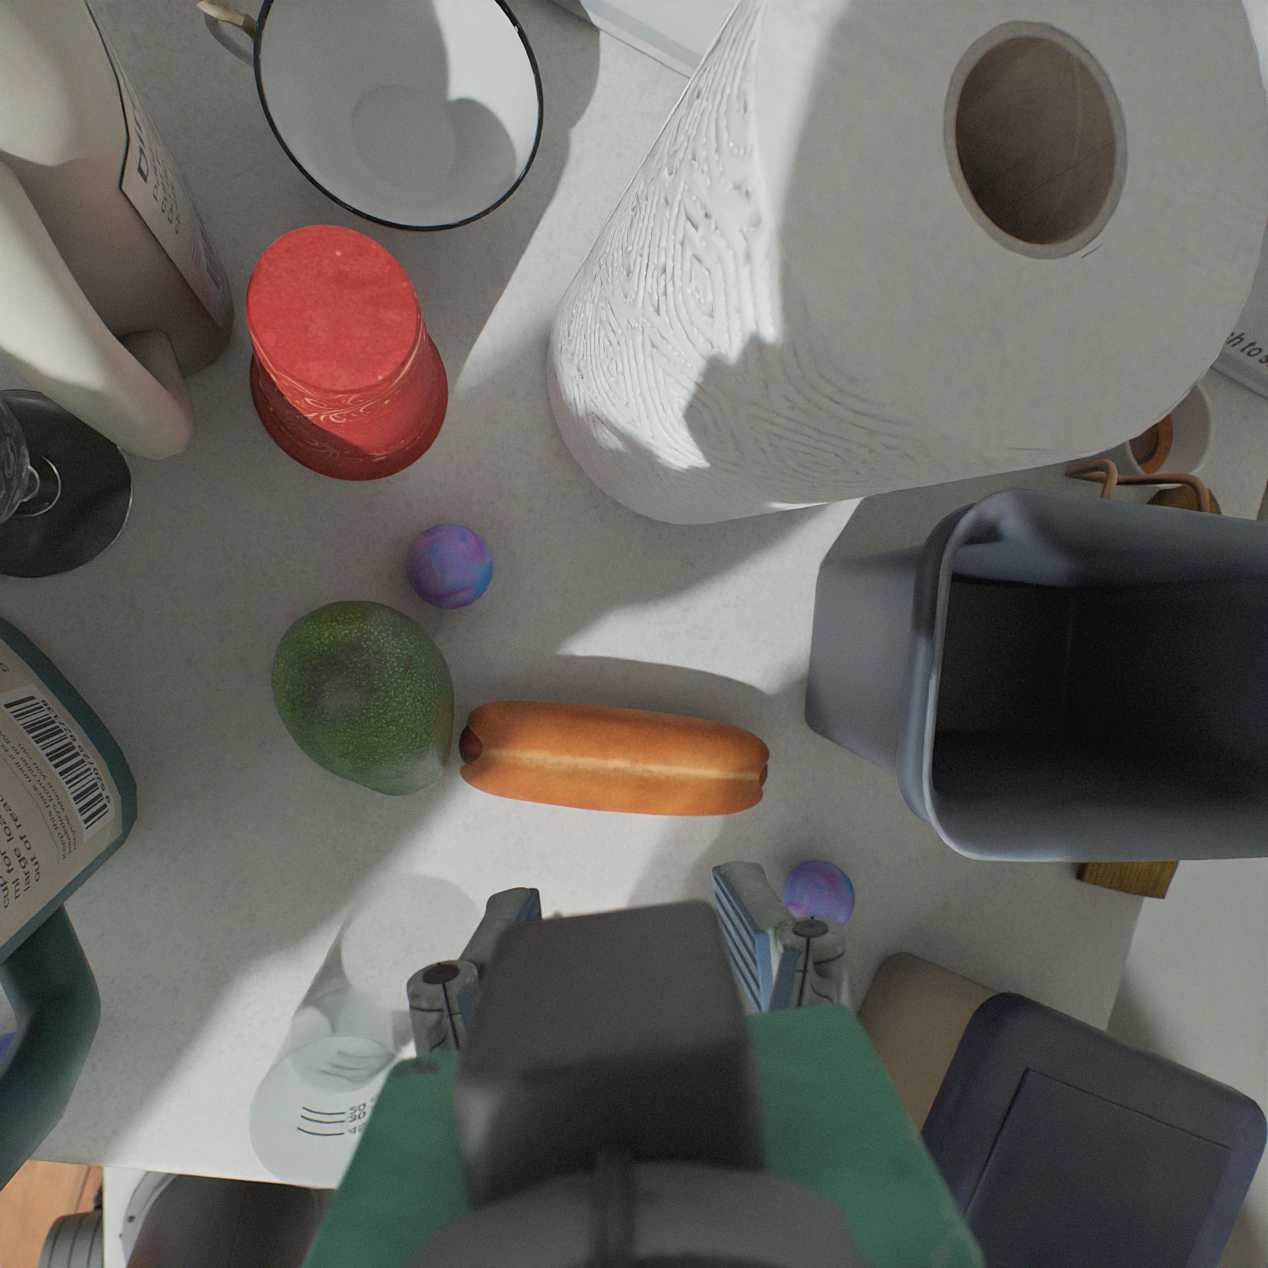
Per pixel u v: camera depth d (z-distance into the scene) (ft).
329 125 1.078
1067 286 0.615
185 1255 2.315
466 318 1.214
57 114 0.565
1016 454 0.612
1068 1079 1.206
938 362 0.587
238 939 1.180
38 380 0.618
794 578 1.397
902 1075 1.309
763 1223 0.263
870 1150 0.315
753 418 0.732
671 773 1.247
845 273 0.561
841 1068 0.365
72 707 1.045
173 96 1.087
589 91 1.243
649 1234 0.252
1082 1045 1.209
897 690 1.102
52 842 0.844
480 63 1.093
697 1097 0.280
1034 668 1.538
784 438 0.727
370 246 0.837
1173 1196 1.276
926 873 1.515
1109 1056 1.226
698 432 0.843
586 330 0.994
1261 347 1.551
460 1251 0.268
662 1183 0.273
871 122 0.559
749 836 1.405
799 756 1.423
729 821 1.392
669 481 1.038
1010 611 1.513
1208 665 1.311
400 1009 1.254
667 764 1.243
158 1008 1.156
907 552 1.130
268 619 1.163
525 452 1.252
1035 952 1.601
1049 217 0.679
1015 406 0.609
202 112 1.098
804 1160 0.314
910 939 1.515
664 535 1.325
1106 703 1.474
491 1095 0.277
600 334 0.939
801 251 0.551
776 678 1.400
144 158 0.707
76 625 1.096
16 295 0.566
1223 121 0.647
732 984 0.315
